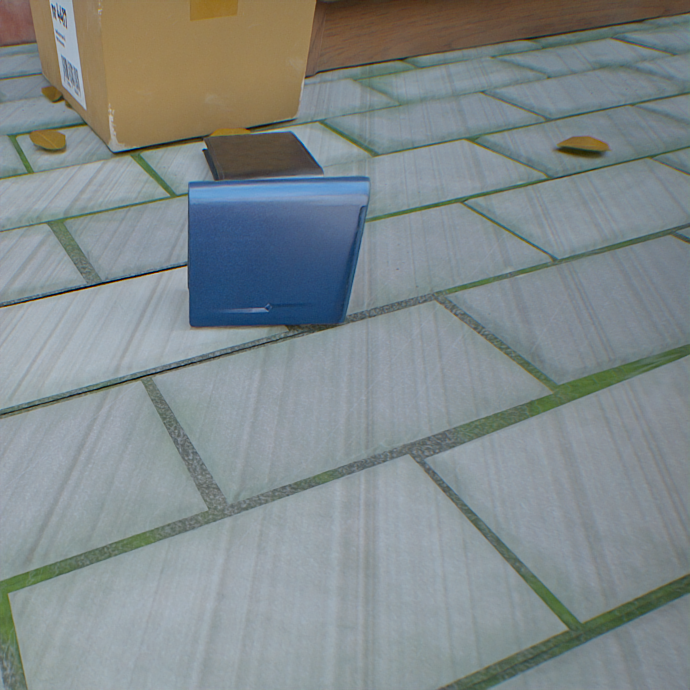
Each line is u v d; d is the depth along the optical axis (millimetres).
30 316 345
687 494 238
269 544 229
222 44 478
